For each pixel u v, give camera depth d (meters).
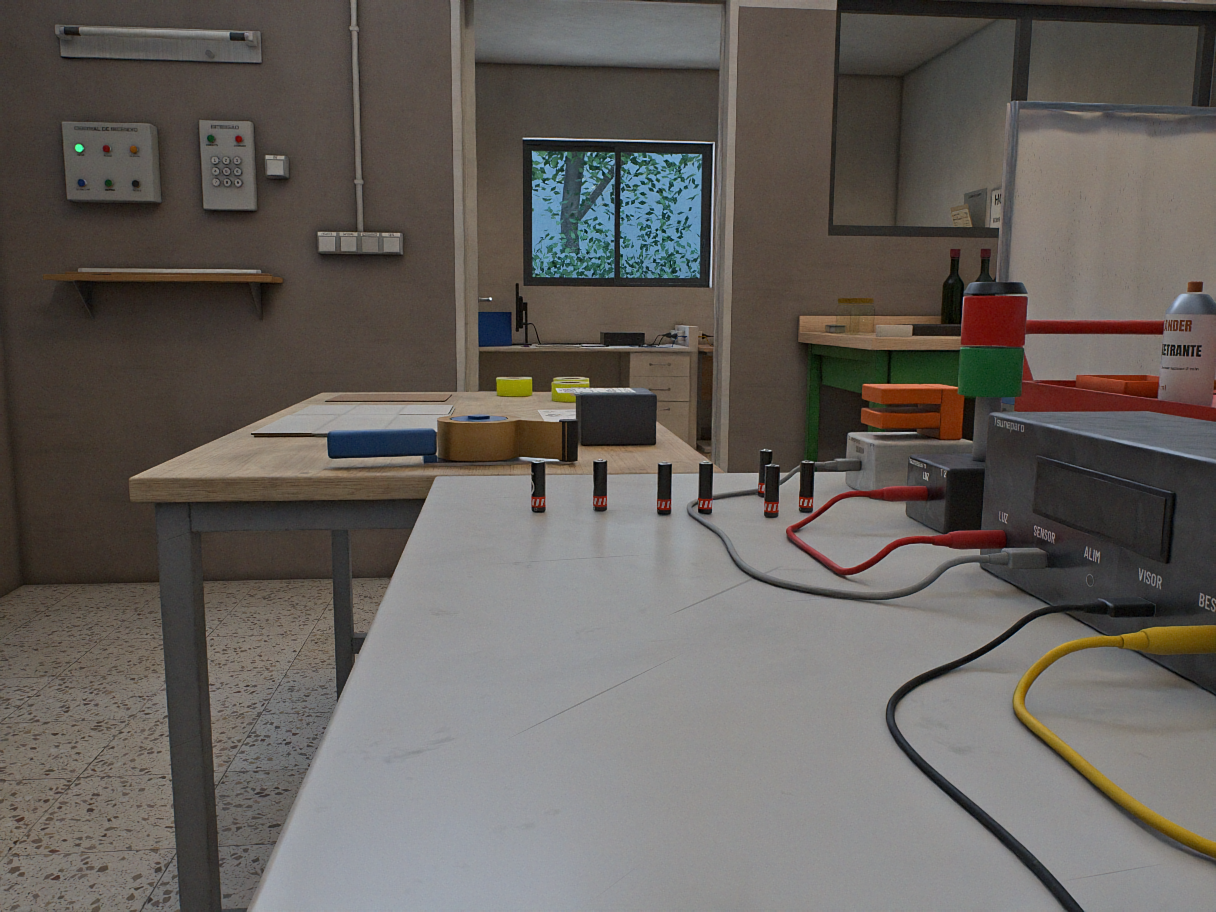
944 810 0.384
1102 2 3.582
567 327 7.250
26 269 3.317
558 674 0.525
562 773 0.413
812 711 0.478
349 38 3.313
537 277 7.293
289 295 3.415
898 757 0.429
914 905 0.322
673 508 0.969
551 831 0.367
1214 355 1.308
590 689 0.504
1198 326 1.298
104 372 3.391
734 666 0.538
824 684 0.513
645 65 6.957
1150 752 0.436
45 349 3.361
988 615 0.632
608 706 0.483
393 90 3.351
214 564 3.526
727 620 0.618
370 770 0.414
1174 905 0.323
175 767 1.202
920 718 0.471
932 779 0.409
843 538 0.845
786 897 0.326
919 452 1.018
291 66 3.307
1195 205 2.829
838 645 0.573
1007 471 0.705
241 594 3.372
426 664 0.538
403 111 3.364
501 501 0.999
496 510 0.954
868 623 0.614
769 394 3.639
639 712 0.476
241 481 1.139
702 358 7.219
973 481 0.848
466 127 3.540
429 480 1.161
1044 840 0.362
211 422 3.452
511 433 1.244
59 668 2.670
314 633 2.971
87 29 3.168
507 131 7.004
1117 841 0.362
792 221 3.553
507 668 0.533
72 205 3.302
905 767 0.420
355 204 3.393
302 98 3.325
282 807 1.932
